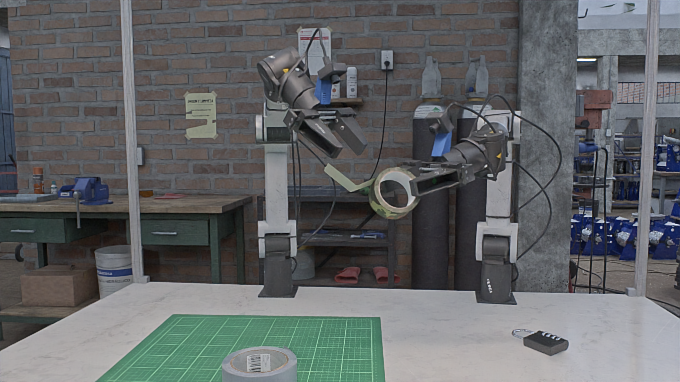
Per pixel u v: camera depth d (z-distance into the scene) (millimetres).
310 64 3321
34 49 3512
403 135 3306
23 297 3235
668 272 4739
